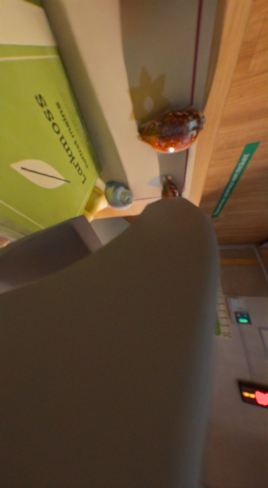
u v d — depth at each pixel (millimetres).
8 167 59
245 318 1494
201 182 184
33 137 71
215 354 1497
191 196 214
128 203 197
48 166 83
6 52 54
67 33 78
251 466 1029
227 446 1118
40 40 69
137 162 163
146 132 115
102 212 285
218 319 1676
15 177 63
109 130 131
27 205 70
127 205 202
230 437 1141
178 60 85
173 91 99
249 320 1473
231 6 65
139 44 80
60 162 94
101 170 179
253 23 380
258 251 1988
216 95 99
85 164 131
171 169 169
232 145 731
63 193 100
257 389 1216
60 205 98
